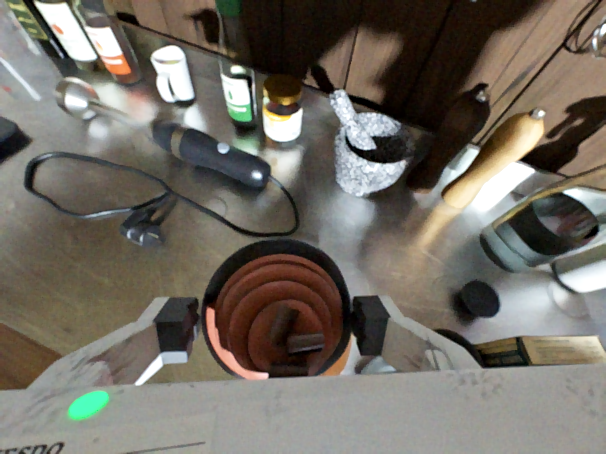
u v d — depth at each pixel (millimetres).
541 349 300
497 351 333
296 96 452
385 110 546
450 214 496
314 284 95
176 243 414
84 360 67
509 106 457
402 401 53
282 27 501
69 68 594
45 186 441
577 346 307
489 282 434
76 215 414
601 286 407
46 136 493
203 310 104
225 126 552
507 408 53
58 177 452
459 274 436
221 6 374
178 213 441
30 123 505
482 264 450
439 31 419
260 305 87
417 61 453
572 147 468
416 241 460
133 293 372
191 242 418
